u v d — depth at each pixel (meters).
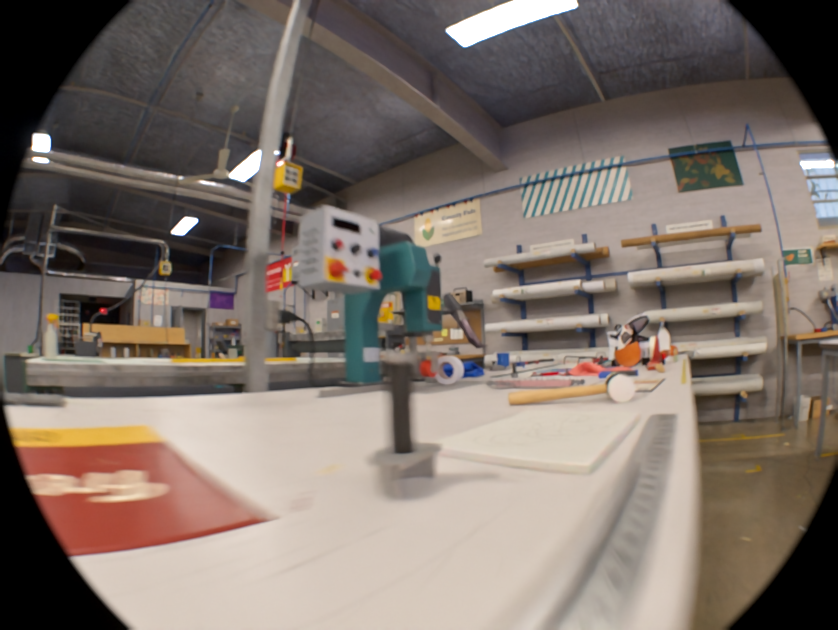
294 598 0.157
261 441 0.525
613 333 2.138
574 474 0.355
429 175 5.983
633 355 1.654
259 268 1.232
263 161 1.247
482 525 0.260
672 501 0.241
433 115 3.975
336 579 0.183
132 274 10.486
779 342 2.653
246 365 1.207
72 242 8.325
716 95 3.208
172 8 2.251
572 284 3.955
